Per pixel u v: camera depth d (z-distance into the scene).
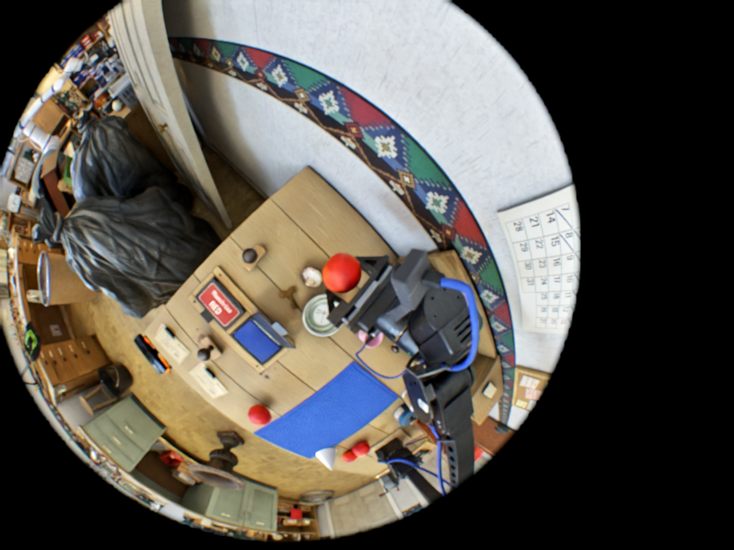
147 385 1.057
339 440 0.371
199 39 0.238
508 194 0.100
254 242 0.450
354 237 0.452
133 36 0.105
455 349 0.099
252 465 0.946
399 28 0.064
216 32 0.198
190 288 0.436
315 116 0.303
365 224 0.456
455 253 0.241
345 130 0.279
